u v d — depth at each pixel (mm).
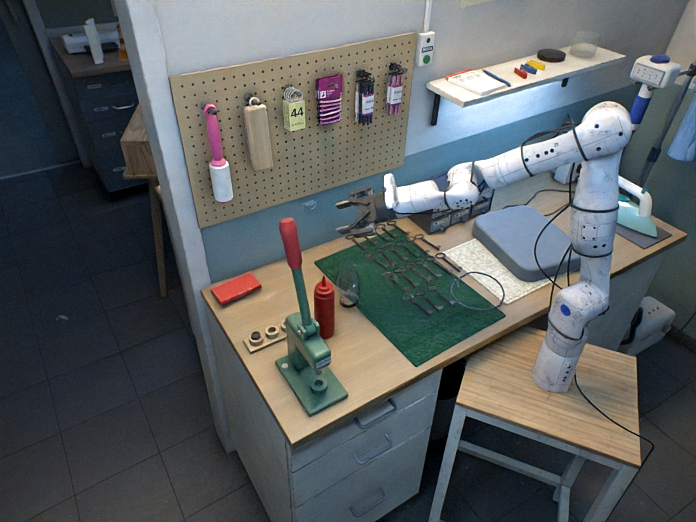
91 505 1988
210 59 1253
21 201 3459
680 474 2145
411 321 1514
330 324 1428
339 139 1564
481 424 2277
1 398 2335
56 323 2664
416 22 1513
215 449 2159
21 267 2975
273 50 1325
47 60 3336
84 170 3772
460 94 1582
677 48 2252
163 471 2087
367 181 1747
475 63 1725
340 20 1381
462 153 1934
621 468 1315
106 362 2484
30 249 3095
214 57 1256
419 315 1533
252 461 1807
